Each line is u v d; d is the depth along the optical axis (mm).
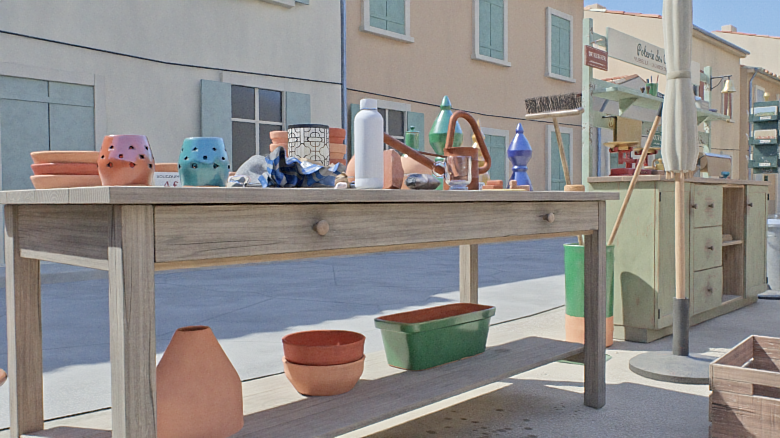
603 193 2381
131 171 1308
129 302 1172
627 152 3910
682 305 2950
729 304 4535
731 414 1952
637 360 3002
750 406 1919
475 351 2352
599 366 2458
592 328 2465
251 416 1711
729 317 4355
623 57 4080
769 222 5570
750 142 5249
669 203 3616
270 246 1388
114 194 1114
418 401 1830
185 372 1537
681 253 2966
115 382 1194
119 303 1173
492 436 2185
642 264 3569
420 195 1671
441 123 2597
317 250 1482
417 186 1821
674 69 2947
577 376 2924
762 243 4877
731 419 1952
